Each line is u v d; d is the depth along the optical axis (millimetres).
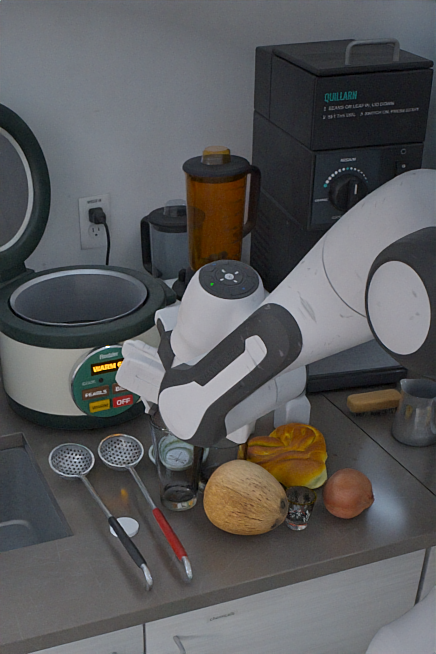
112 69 1746
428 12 1845
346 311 782
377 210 711
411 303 610
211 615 1289
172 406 991
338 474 1312
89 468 1461
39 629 1199
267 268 1762
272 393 998
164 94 1799
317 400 1625
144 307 1532
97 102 1773
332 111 1398
